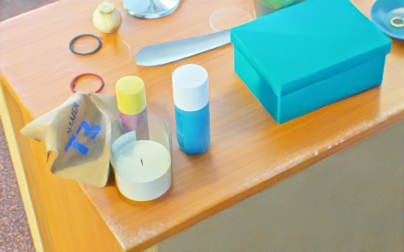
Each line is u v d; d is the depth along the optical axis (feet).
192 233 3.621
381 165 4.103
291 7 3.993
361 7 4.356
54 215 4.905
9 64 4.151
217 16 4.347
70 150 3.748
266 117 3.858
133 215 3.508
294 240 4.092
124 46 4.215
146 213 3.513
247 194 3.616
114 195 3.582
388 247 4.645
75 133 3.784
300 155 3.699
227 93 3.970
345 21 3.912
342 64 3.747
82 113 3.813
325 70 3.718
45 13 4.404
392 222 4.501
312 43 3.819
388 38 3.824
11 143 4.732
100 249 4.222
